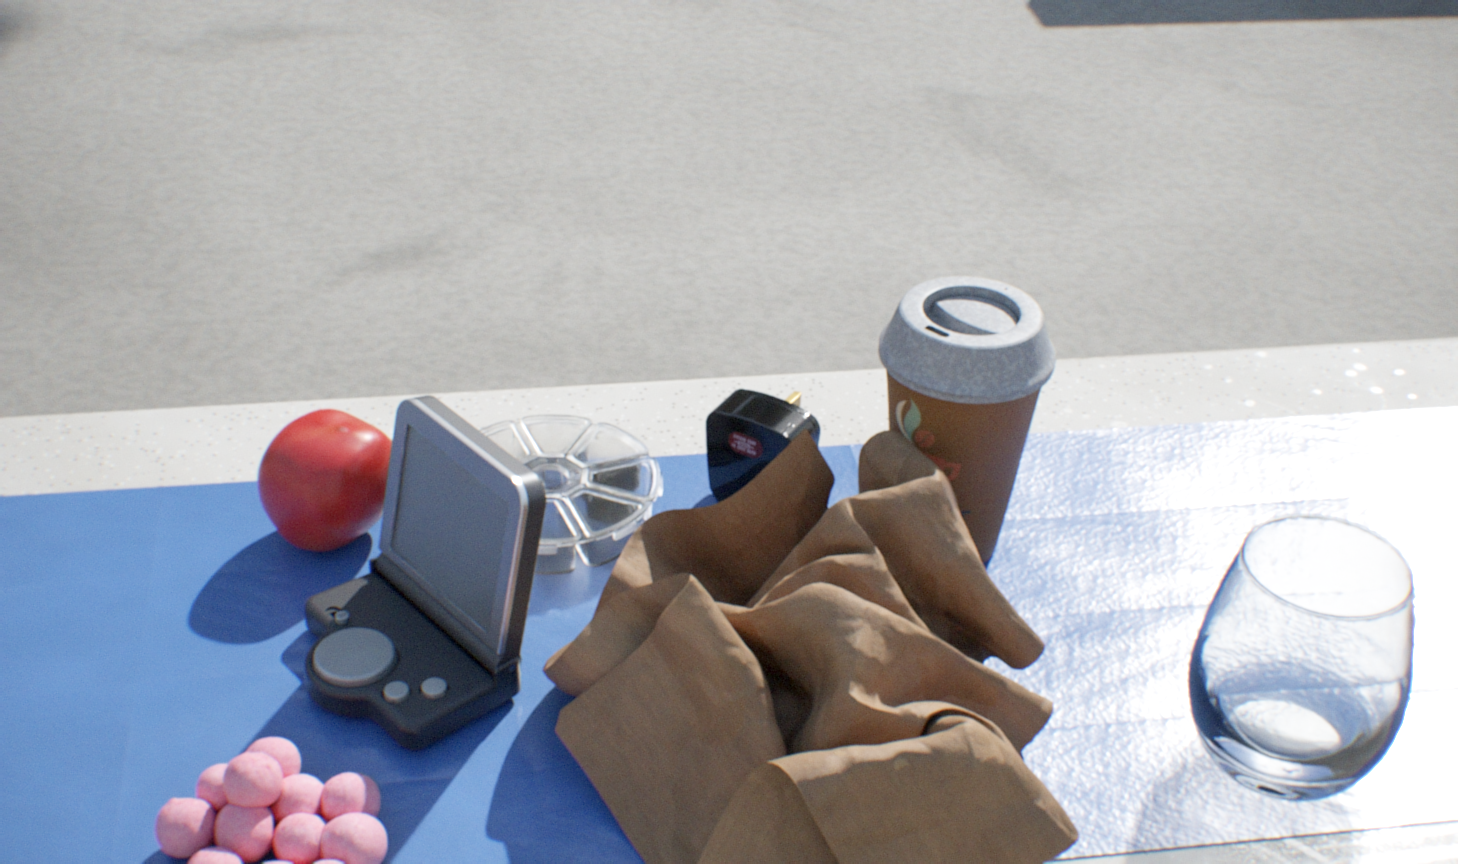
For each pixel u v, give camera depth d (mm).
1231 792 781
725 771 736
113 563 877
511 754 785
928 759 694
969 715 732
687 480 947
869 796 695
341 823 716
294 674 820
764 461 899
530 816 756
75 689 806
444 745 787
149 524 902
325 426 872
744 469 907
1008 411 839
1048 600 880
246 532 900
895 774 694
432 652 809
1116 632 863
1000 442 850
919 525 788
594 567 888
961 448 848
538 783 771
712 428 908
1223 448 988
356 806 729
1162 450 984
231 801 719
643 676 756
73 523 900
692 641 729
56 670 816
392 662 801
